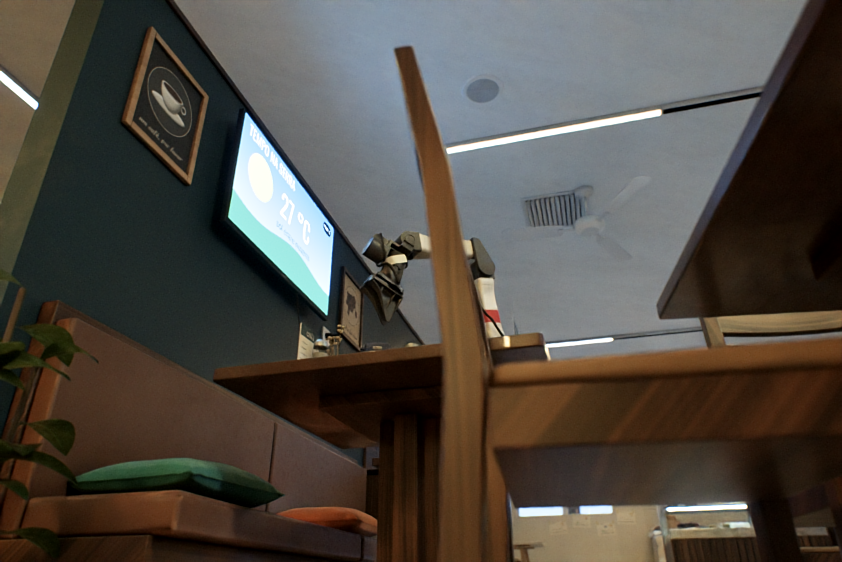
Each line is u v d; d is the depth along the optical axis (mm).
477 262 1786
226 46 3064
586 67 3197
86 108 1768
